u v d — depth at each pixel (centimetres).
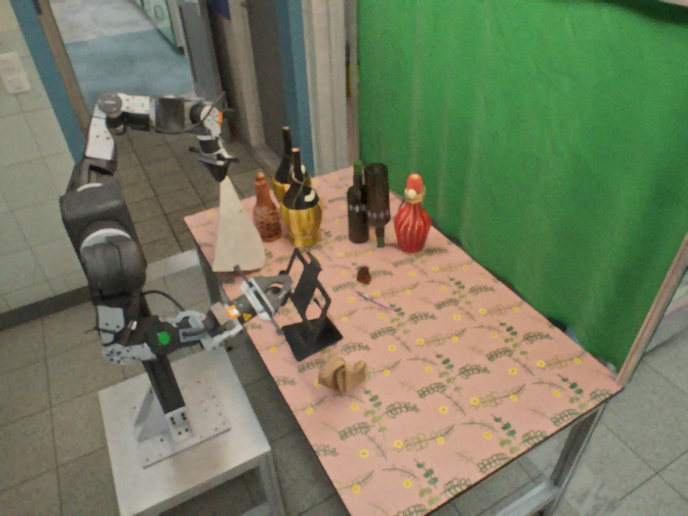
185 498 135.4
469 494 177.0
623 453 187.0
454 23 139.4
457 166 159.7
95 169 117.5
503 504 174.0
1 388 218.3
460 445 114.5
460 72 143.6
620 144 108.5
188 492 134.5
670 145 98.0
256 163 369.2
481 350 135.7
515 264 151.2
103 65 554.1
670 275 103.5
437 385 127.4
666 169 100.4
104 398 156.3
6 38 184.9
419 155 173.5
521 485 178.9
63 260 241.3
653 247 109.2
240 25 336.4
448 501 106.0
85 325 246.4
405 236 161.5
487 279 157.7
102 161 116.8
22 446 196.4
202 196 335.9
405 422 119.5
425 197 180.7
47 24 372.8
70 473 187.2
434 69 153.0
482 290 153.9
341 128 267.5
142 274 94.3
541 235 136.1
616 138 108.7
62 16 734.2
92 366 226.4
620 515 169.9
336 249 171.7
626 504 172.6
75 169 115.9
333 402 124.4
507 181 141.8
